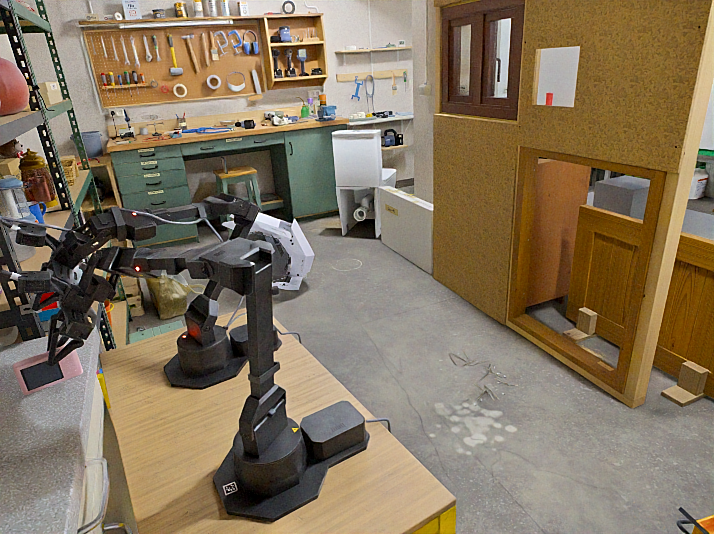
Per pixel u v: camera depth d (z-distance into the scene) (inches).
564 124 76.71
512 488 64.43
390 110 202.03
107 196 162.82
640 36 62.47
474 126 97.67
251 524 31.49
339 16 181.14
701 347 76.82
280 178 180.74
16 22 62.42
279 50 176.43
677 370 81.26
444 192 113.05
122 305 112.26
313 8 176.58
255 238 165.57
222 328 49.10
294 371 46.88
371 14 185.54
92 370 37.63
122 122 164.87
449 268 118.15
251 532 30.95
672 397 77.51
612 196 123.28
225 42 168.11
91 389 35.84
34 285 32.25
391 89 199.06
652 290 69.08
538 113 81.24
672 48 59.13
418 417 78.28
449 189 110.85
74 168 90.47
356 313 111.79
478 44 92.56
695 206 165.84
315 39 173.07
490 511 61.43
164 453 37.91
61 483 26.47
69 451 28.71
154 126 160.34
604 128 70.20
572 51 103.75
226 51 169.19
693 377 76.96
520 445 71.31
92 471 35.70
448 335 100.44
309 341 101.89
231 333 50.22
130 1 150.34
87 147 154.86
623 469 66.08
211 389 45.11
